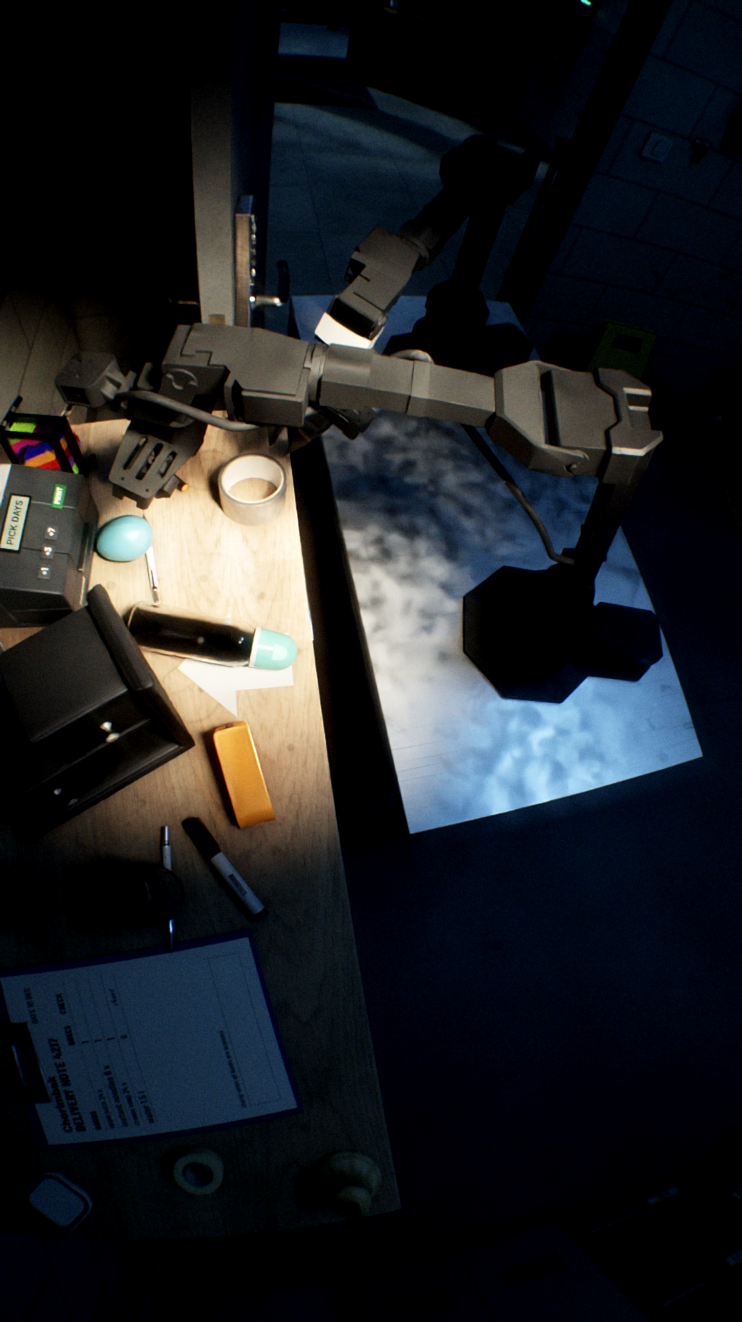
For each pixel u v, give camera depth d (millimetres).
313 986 570
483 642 777
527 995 1412
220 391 398
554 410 402
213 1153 480
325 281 2267
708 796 1700
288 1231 1081
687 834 1644
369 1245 360
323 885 611
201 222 558
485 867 1522
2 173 834
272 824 625
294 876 609
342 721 1377
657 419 2291
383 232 498
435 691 752
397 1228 1120
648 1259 997
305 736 665
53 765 498
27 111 834
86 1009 515
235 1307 902
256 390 367
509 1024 1377
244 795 589
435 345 873
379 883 1467
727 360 2010
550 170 1677
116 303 1477
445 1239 1119
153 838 598
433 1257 1058
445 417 408
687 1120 1314
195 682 665
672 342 1917
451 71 3455
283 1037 545
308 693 683
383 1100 1261
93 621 456
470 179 522
